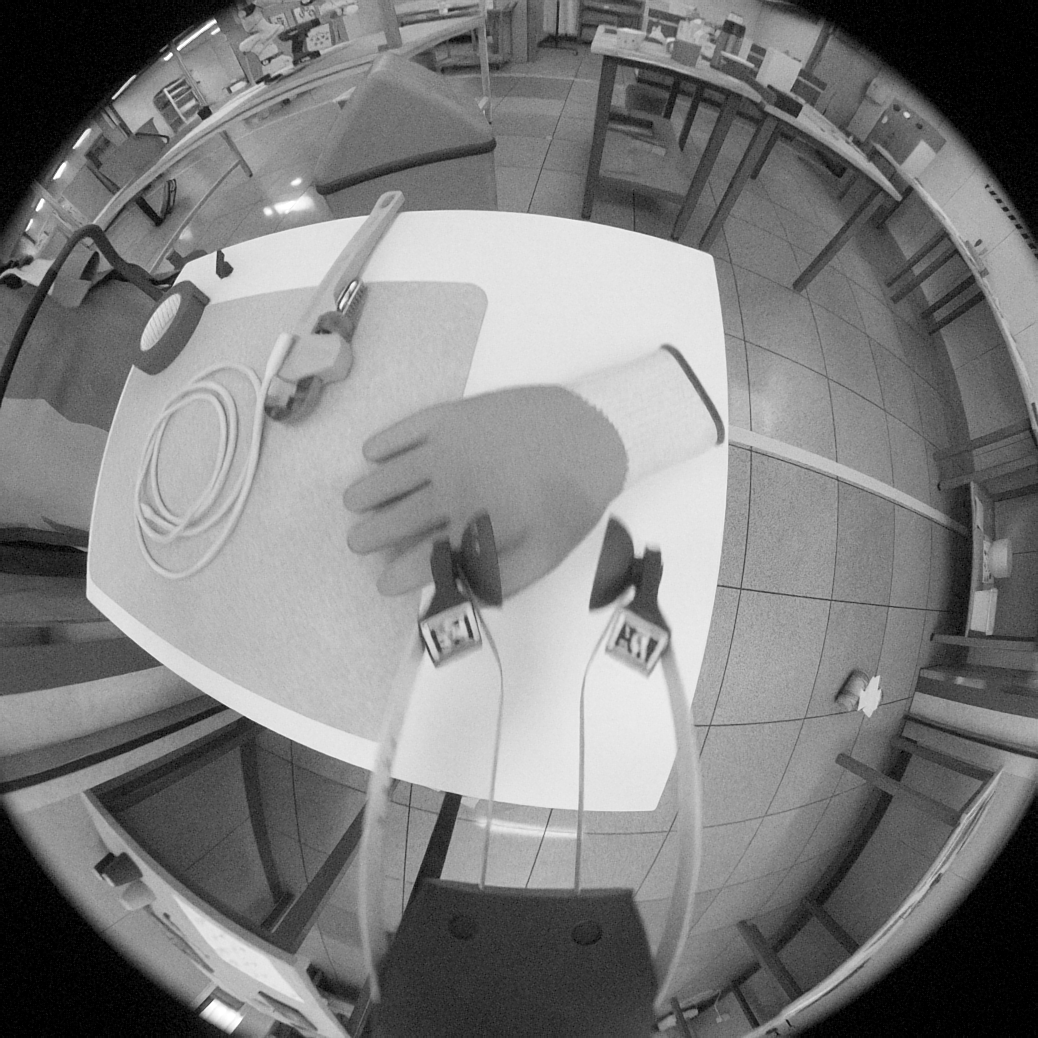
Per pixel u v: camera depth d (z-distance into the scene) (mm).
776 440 1004
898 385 1036
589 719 217
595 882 833
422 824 879
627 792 209
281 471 238
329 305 230
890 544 951
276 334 254
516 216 267
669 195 896
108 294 308
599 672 221
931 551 937
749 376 1033
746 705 908
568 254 259
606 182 913
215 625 225
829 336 1060
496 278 256
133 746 317
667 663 107
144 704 409
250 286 267
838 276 1113
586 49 1692
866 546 955
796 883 748
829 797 827
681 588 226
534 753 215
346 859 471
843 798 816
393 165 451
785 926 671
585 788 210
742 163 625
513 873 847
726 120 479
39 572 311
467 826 878
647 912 793
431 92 306
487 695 220
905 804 585
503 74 1446
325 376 228
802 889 731
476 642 125
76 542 350
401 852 861
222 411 241
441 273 258
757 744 887
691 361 245
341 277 236
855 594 936
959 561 920
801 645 924
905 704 854
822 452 999
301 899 310
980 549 673
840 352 1051
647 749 213
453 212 269
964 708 486
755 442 1004
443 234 265
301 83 324
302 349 228
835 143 322
